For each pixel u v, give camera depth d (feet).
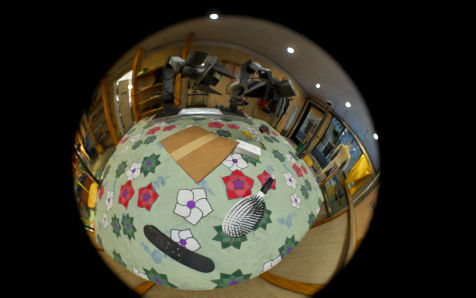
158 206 0.490
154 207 0.471
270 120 6.852
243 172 0.887
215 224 0.530
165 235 0.356
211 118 1.678
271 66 2.494
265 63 2.343
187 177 0.719
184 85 3.453
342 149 1.804
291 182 0.952
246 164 0.971
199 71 0.453
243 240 0.476
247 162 0.996
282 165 1.134
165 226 0.416
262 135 1.634
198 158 0.865
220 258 0.359
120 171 0.477
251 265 0.324
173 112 1.365
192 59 0.281
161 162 0.745
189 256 0.299
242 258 0.372
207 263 0.291
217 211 0.596
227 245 0.438
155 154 0.788
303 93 4.224
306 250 0.450
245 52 1.589
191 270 0.235
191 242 0.402
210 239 0.449
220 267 0.303
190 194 0.632
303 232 0.500
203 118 1.617
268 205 0.697
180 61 0.341
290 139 9.842
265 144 1.400
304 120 6.933
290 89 0.474
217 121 1.611
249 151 1.007
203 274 0.231
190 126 1.302
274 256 0.366
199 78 0.515
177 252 0.292
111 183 0.314
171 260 0.245
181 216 0.506
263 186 0.749
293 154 1.519
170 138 0.992
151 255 0.190
